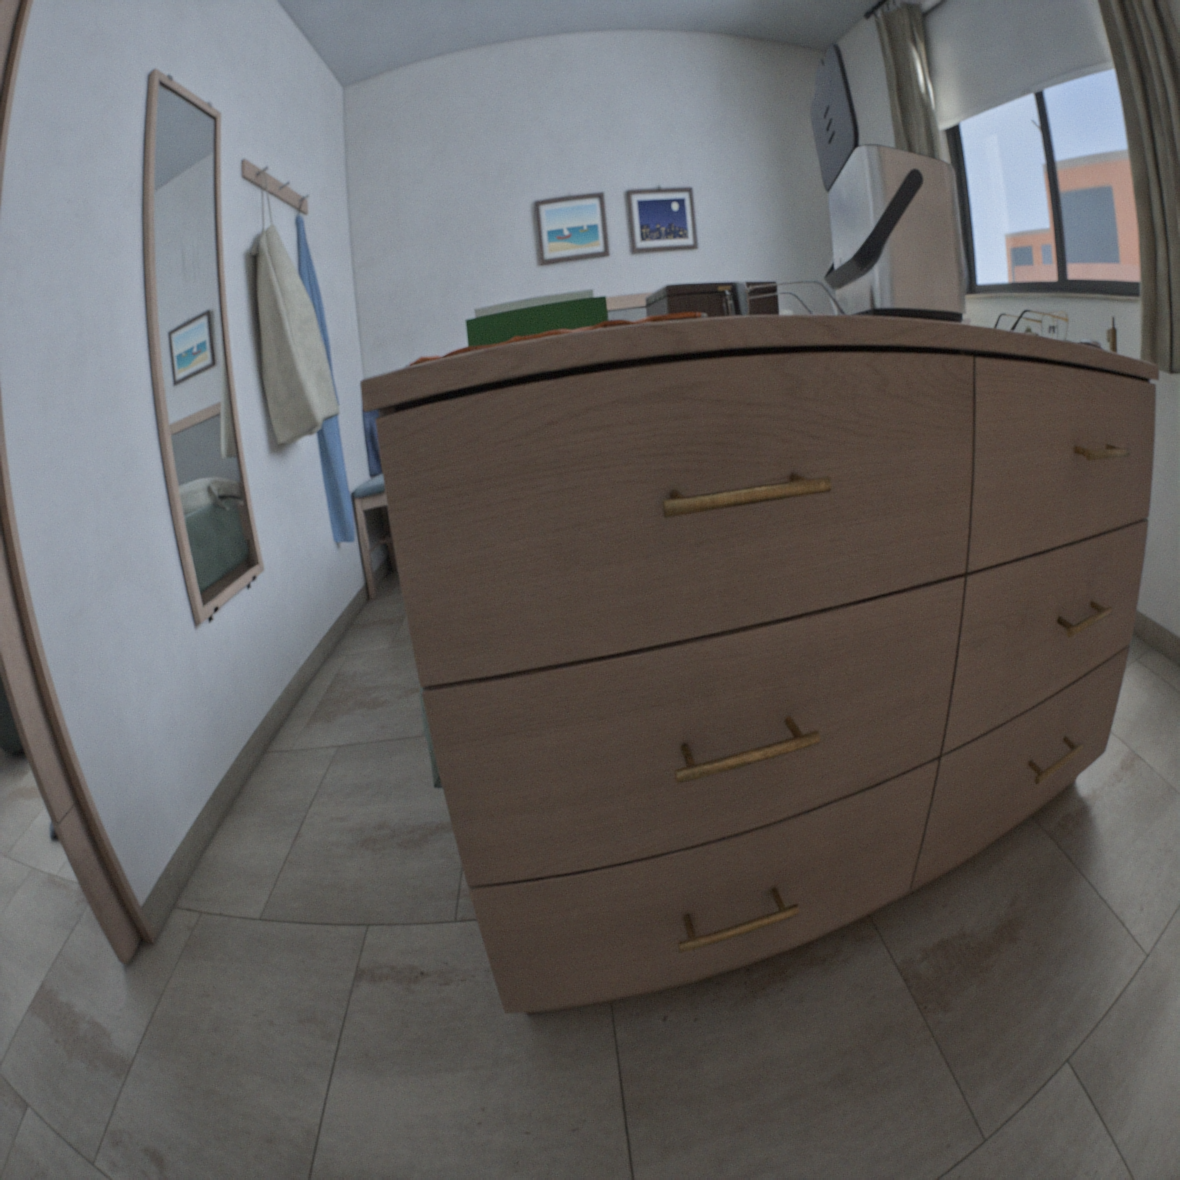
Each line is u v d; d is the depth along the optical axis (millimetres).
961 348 451
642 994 717
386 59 2129
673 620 499
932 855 646
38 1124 255
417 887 958
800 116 2500
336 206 2264
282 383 1550
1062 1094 323
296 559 1796
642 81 2407
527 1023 696
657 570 485
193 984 686
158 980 668
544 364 426
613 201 2587
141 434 925
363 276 2551
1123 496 533
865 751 569
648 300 732
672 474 464
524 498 457
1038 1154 282
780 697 534
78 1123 324
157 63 746
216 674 1210
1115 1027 333
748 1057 594
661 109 2461
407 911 904
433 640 482
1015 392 472
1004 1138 334
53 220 519
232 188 1278
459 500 452
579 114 2438
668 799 552
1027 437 488
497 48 2284
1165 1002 283
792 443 466
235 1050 594
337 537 2183
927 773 596
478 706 503
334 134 2170
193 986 682
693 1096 562
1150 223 671
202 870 961
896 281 499
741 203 2634
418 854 1039
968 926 638
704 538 481
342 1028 676
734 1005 672
